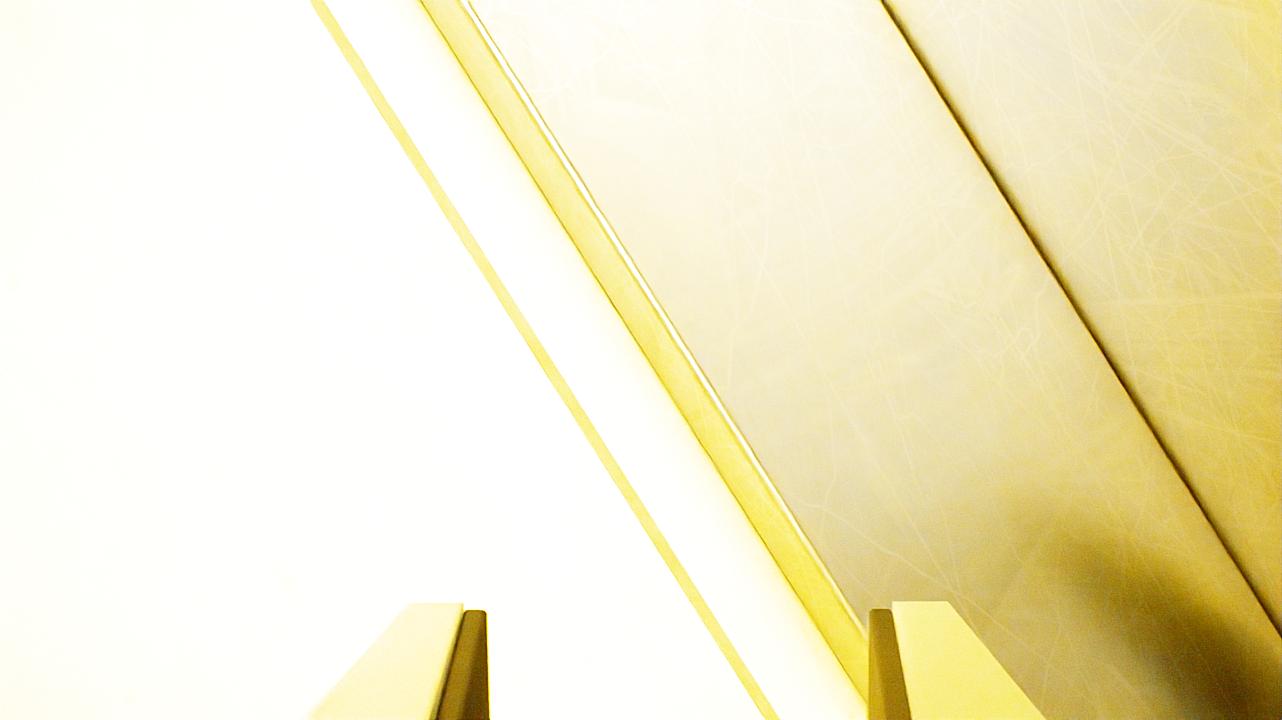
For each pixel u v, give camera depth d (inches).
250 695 19.46
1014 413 22.93
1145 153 22.15
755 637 21.71
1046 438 23.02
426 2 21.73
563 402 21.46
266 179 20.73
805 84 22.84
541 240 21.80
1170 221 22.31
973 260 23.19
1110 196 22.68
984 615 22.16
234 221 20.49
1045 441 23.01
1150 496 23.41
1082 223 23.09
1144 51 21.61
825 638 21.94
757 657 21.67
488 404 21.12
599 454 21.53
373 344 20.77
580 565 21.11
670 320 21.47
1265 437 22.71
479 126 21.82
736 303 21.83
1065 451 23.08
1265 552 23.38
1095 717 22.42
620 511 21.43
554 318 21.64
